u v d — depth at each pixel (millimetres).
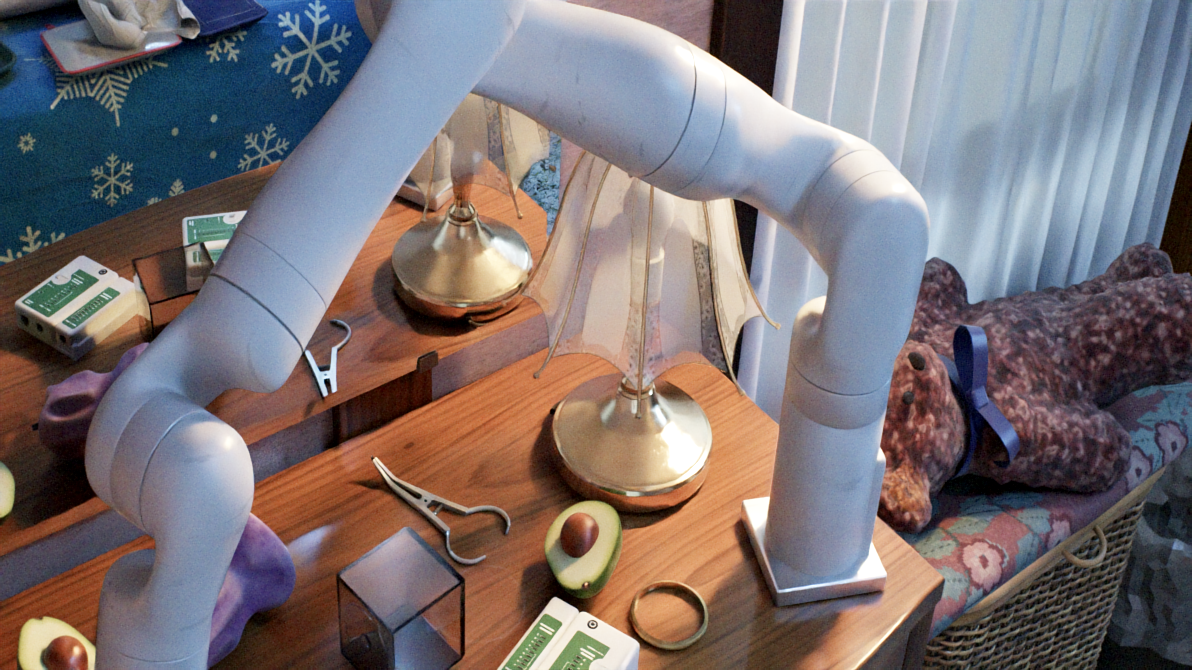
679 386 1529
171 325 853
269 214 862
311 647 1241
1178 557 2127
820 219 1159
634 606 1286
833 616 1299
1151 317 1753
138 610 842
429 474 1409
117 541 1346
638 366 1382
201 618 866
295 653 1235
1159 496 2341
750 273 1744
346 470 1407
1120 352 1767
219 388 889
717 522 1381
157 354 849
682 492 1384
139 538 1324
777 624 1289
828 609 1305
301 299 860
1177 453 1867
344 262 882
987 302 1861
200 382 877
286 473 1399
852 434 1231
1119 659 2297
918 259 1164
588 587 1257
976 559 1668
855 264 1140
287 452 1432
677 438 1402
